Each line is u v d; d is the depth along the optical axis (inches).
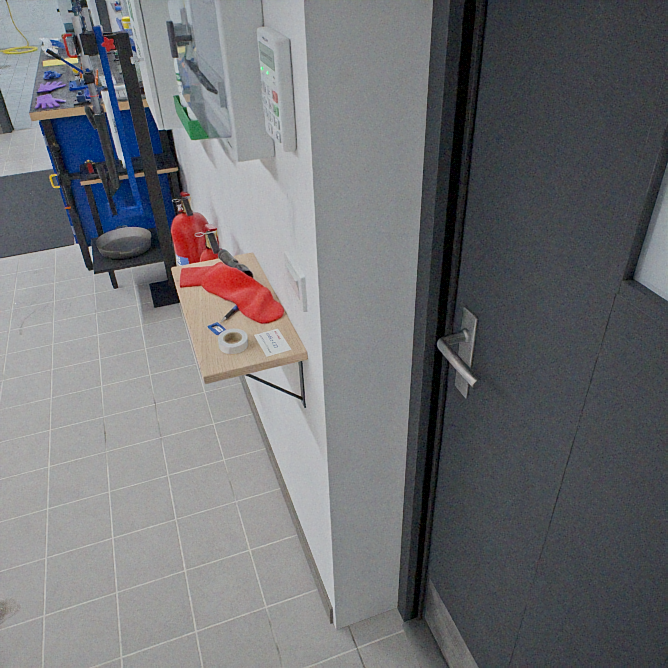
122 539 78.76
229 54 40.17
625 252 27.01
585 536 35.01
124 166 119.14
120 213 112.27
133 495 84.59
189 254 89.76
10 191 177.14
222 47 39.93
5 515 82.45
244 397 100.64
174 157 137.77
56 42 170.44
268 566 74.92
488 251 38.05
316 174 37.17
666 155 24.69
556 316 32.96
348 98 35.25
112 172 108.28
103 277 134.75
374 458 53.98
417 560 62.20
